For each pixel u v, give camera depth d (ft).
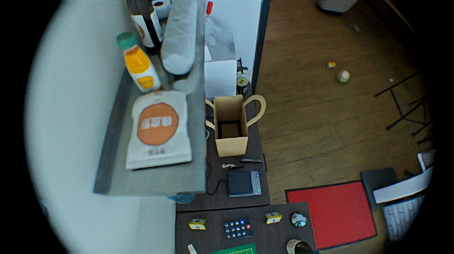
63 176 0.912
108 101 1.432
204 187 1.263
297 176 6.168
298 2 11.817
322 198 5.774
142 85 1.526
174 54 1.530
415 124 7.100
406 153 6.457
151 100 1.492
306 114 7.379
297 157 6.499
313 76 8.398
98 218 1.163
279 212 2.991
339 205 5.642
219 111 3.532
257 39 4.334
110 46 1.473
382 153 6.497
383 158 6.398
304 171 6.248
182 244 2.760
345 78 7.877
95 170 1.207
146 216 1.929
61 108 0.941
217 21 3.806
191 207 3.042
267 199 3.097
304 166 6.335
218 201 3.089
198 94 1.661
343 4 10.181
